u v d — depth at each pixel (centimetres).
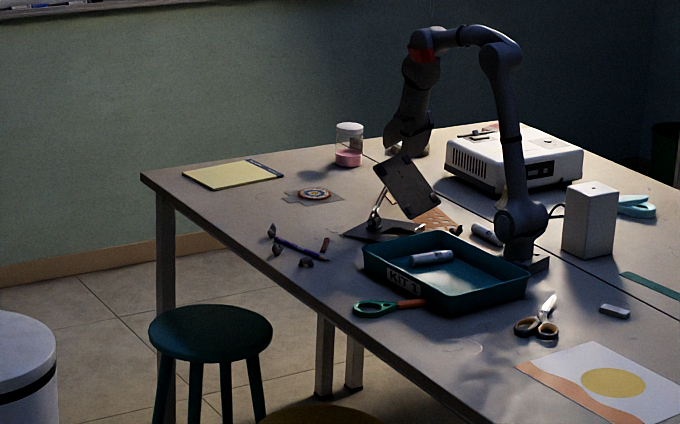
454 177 350.6
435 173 353.1
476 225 311.6
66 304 445.5
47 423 259.2
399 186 301.1
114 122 459.3
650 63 584.8
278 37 483.0
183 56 465.4
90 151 457.8
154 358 411.3
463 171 343.7
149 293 456.9
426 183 308.5
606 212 298.8
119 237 474.0
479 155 337.6
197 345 318.5
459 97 535.0
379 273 284.9
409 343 256.7
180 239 486.8
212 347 317.8
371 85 510.8
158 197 344.3
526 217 288.5
